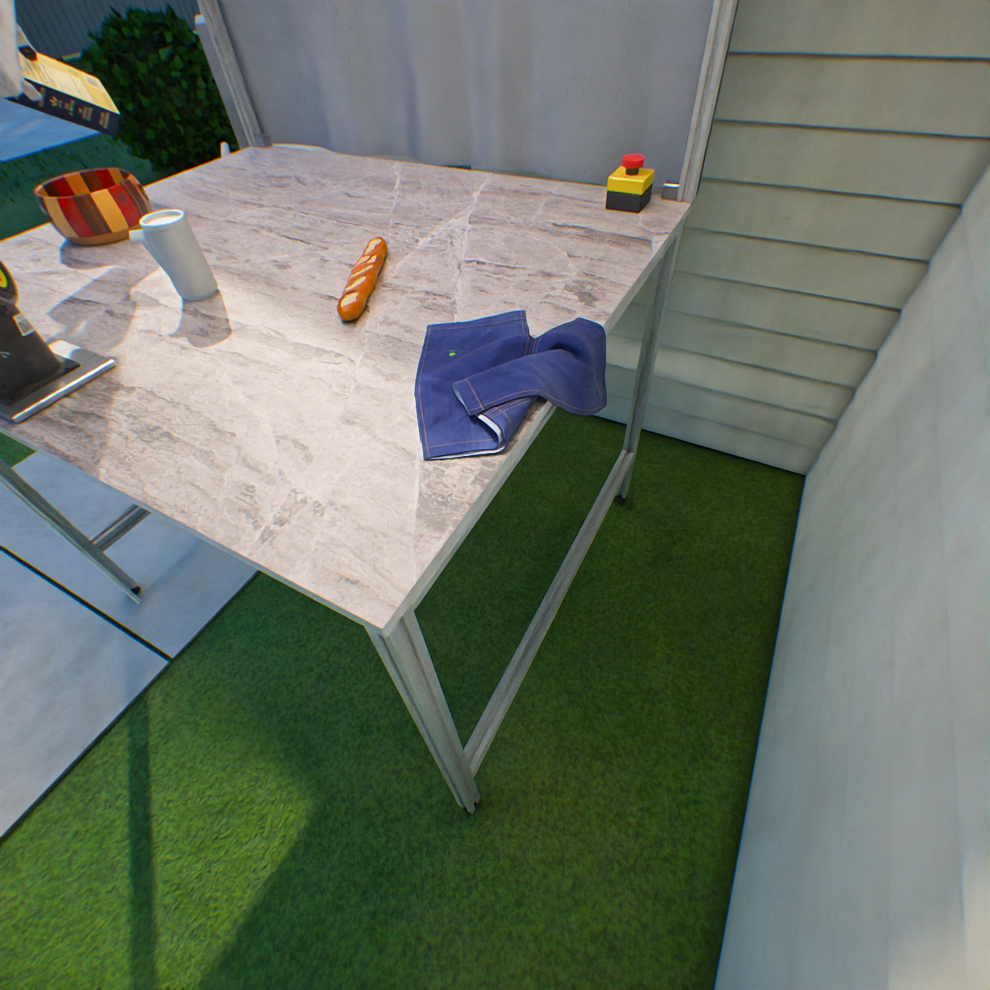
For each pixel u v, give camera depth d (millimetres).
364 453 549
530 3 934
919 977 436
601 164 1045
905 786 547
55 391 637
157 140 3786
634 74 927
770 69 1051
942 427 766
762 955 755
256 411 606
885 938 502
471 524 534
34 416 621
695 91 901
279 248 922
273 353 689
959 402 746
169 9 3579
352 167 1220
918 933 455
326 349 690
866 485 1041
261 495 514
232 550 473
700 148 904
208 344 713
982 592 537
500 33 972
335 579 443
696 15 835
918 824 507
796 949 649
